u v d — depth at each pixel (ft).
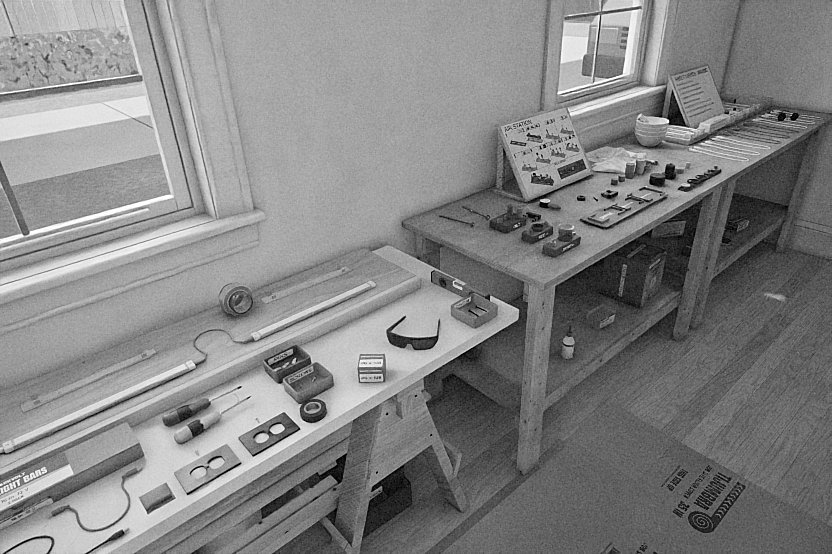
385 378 4.507
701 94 10.039
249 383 4.510
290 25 5.043
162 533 3.436
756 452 7.014
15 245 4.399
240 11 4.711
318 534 6.210
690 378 8.279
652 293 8.478
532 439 6.630
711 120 9.583
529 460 6.776
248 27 4.801
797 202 11.060
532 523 6.238
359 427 4.940
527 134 7.303
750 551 5.858
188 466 3.749
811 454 6.956
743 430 7.344
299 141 5.505
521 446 6.652
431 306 5.431
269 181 5.435
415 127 6.448
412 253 7.137
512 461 7.021
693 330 9.332
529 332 5.859
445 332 5.040
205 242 5.153
